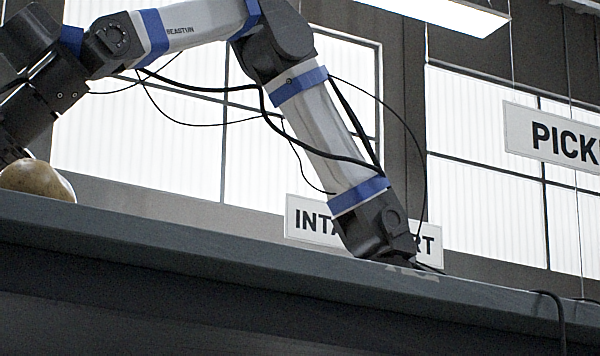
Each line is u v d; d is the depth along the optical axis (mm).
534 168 11085
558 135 6722
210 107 9678
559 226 11016
